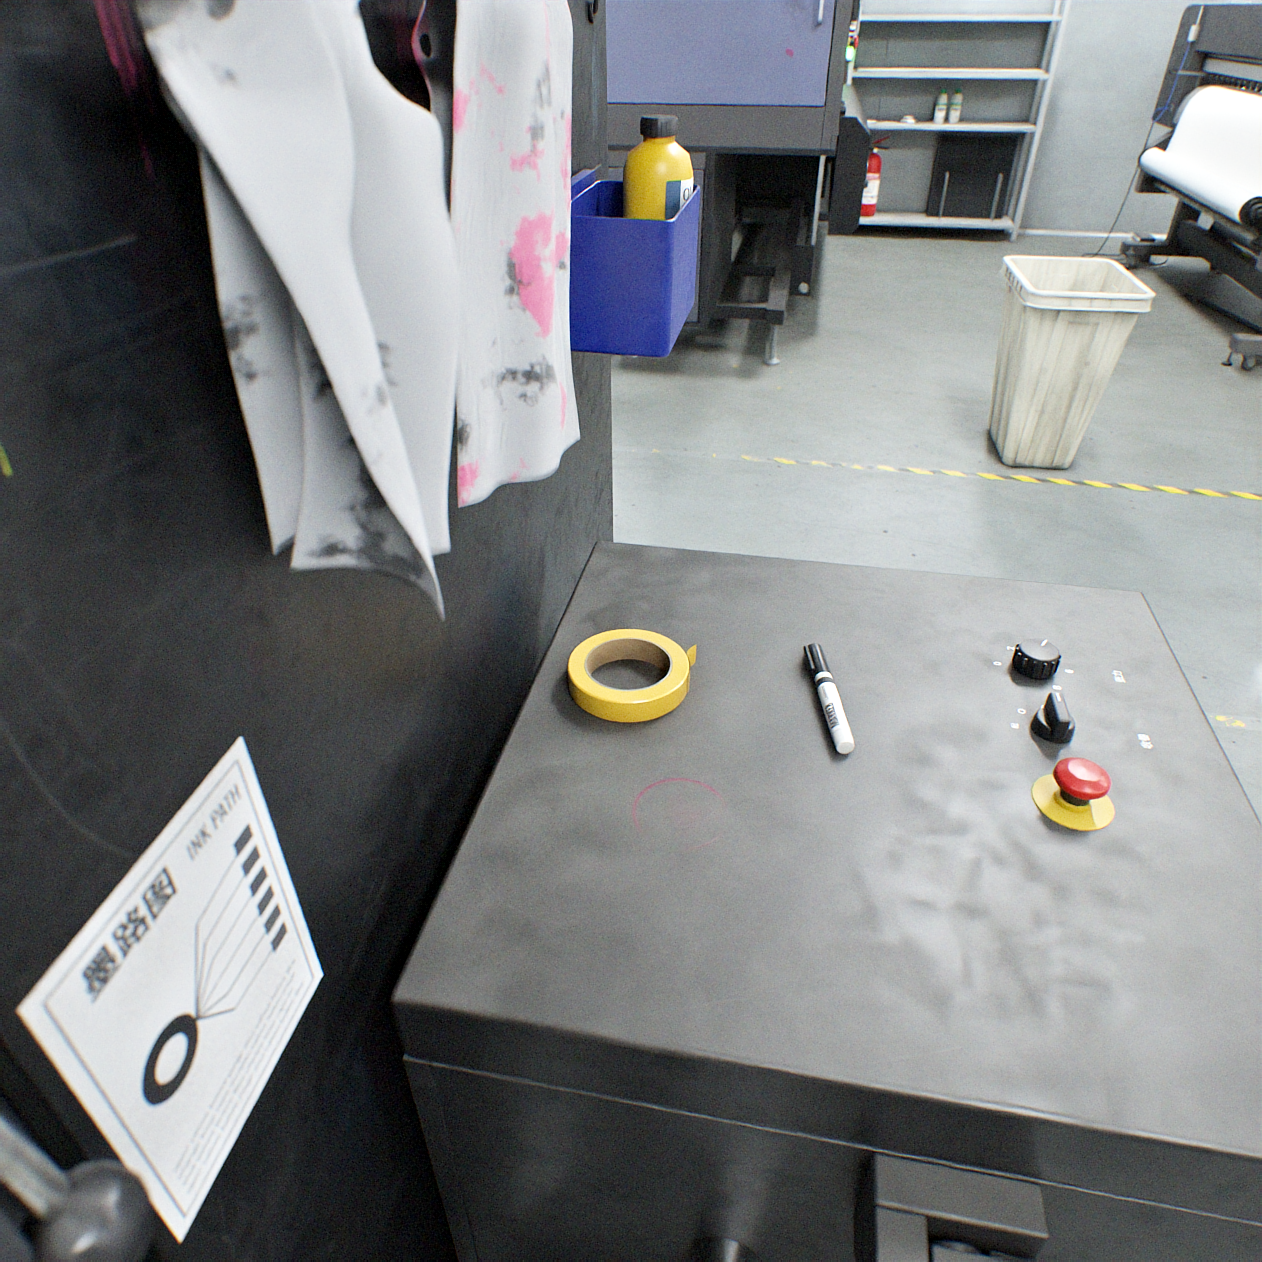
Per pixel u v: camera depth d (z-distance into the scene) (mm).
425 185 408
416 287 417
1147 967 577
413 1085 618
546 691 810
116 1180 273
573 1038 544
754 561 998
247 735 448
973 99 6174
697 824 678
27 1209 255
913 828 675
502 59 544
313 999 550
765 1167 590
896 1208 526
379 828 620
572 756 740
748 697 802
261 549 443
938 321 4765
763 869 643
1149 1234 547
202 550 397
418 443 458
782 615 910
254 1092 491
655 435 3515
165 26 298
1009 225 6242
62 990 342
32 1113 349
